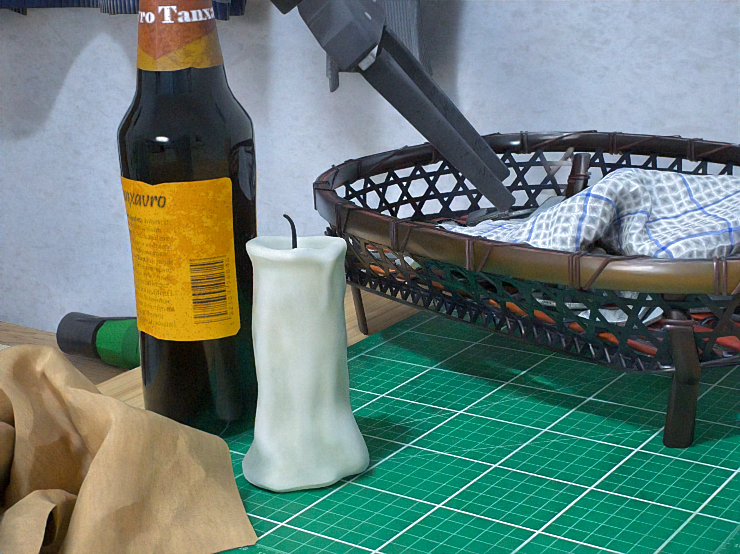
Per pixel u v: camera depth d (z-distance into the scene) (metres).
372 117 1.162
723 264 0.602
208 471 0.586
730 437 0.656
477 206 0.949
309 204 1.227
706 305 0.616
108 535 0.546
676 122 1.000
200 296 0.649
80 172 1.397
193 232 0.640
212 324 0.654
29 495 0.545
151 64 0.632
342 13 0.804
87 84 1.358
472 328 0.837
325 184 0.826
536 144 0.945
